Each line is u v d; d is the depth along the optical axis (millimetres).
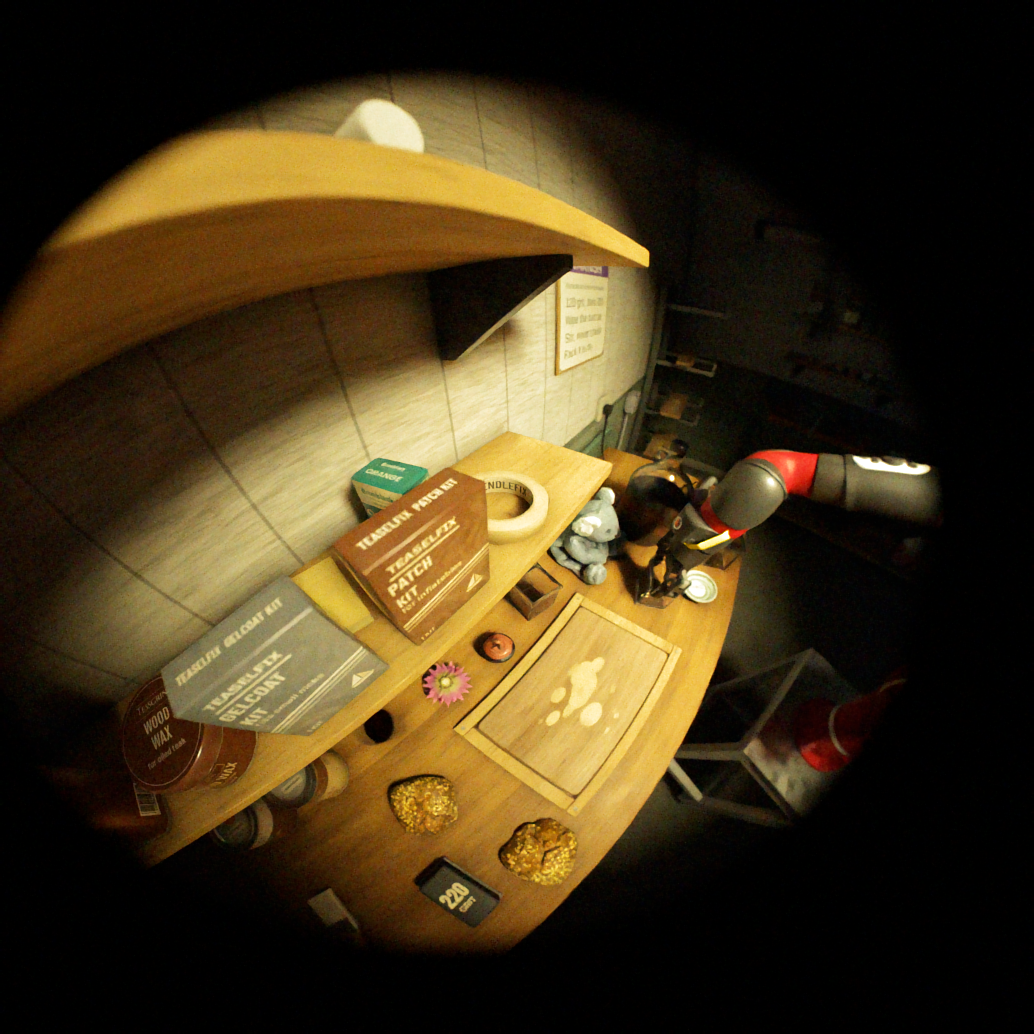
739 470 293
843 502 222
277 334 190
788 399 1185
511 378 437
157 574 198
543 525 315
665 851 462
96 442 128
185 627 236
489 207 65
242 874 203
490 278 205
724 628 455
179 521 200
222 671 102
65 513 124
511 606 610
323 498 305
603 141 246
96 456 131
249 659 108
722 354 1385
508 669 505
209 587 245
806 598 1032
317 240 68
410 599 182
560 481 368
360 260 120
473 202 60
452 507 168
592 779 314
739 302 1076
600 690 426
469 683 495
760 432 1422
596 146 247
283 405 226
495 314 231
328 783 311
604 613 547
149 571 192
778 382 1192
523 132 175
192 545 217
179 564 213
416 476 239
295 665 133
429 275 240
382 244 94
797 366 1022
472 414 414
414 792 325
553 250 141
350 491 328
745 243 798
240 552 258
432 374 326
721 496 320
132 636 191
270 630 118
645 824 570
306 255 83
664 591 450
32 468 97
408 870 236
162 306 72
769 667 569
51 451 105
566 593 611
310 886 205
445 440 401
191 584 228
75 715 146
